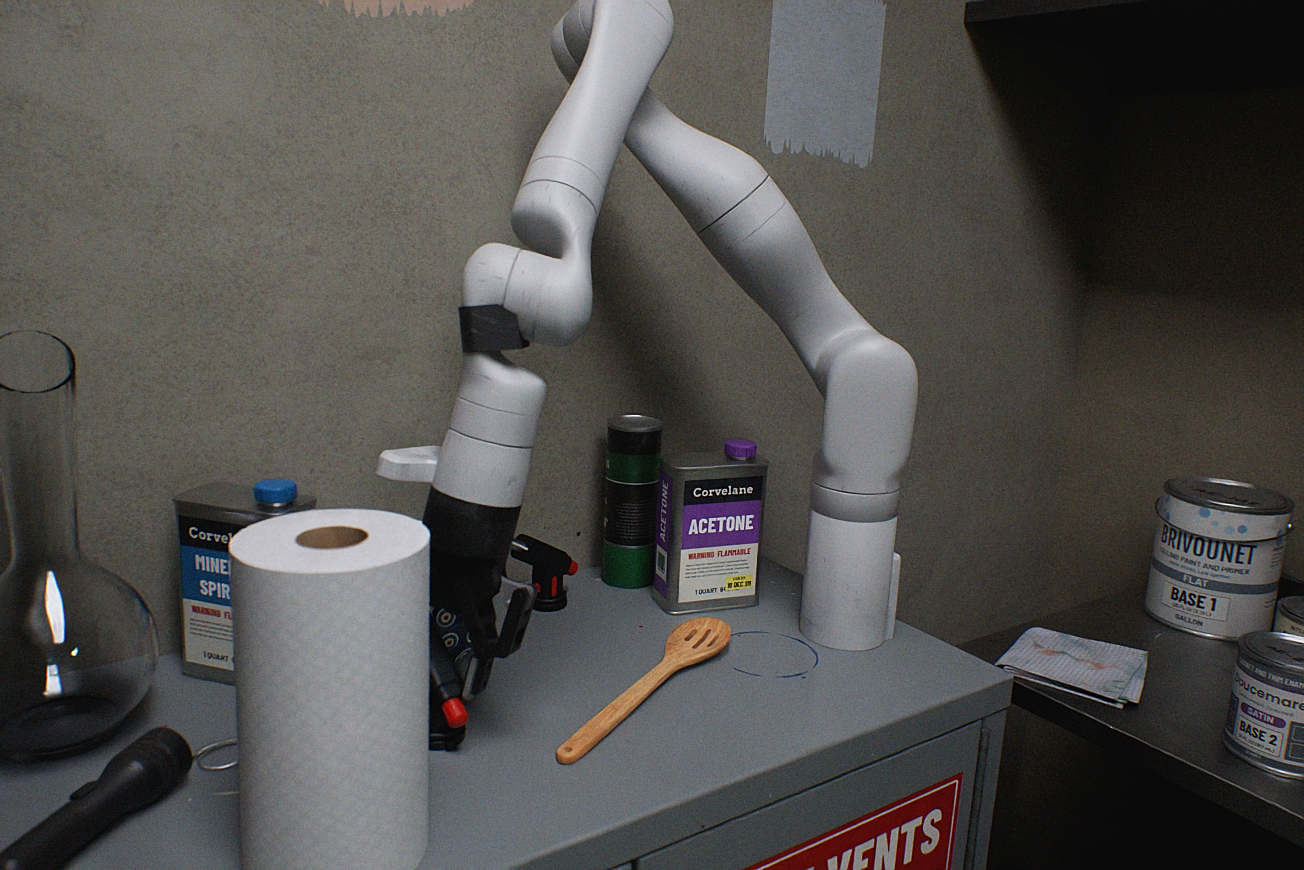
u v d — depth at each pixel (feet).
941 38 4.773
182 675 3.136
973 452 5.554
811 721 3.040
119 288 3.002
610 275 3.975
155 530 3.194
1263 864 5.339
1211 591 4.716
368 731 2.127
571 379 3.966
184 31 2.968
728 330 4.379
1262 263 5.081
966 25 4.853
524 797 2.597
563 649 3.429
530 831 2.462
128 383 3.067
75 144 2.868
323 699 2.074
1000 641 4.613
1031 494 5.955
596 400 4.054
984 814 3.492
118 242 2.977
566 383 3.956
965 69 4.910
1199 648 4.640
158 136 2.983
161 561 3.223
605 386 4.065
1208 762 3.675
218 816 2.461
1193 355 5.395
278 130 3.170
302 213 3.260
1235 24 4.541
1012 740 6.372
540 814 2.530
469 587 2.715
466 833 2.443
